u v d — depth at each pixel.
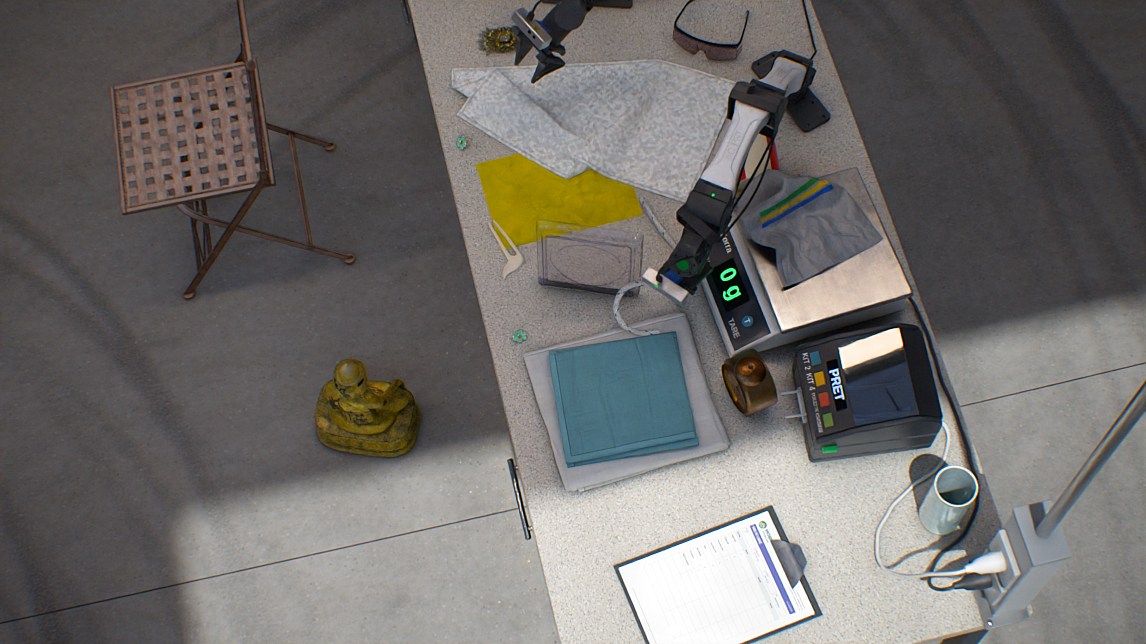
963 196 4.412
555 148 3.429
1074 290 4.285
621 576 3.028
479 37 3.561
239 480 4.076
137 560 3.986
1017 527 2.747
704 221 3.043
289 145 4.501
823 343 3.090
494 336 3.248
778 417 3.167
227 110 4.021
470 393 4.173
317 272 4.328
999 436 4.108
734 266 3.234
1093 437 4.103
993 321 4.248
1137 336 4.225
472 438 4.120
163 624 3.916
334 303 4.288
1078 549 3.976
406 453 4.103
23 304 4.295
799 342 3.236
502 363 3.222
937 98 4.550
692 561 3.038
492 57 3.538
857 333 3.077
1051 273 4.307
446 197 4.424
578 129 3.451
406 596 3.942
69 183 4.456
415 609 3.928
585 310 3.271
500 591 3.946
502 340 3.244
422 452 4.104
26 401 4.174
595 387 3.163
